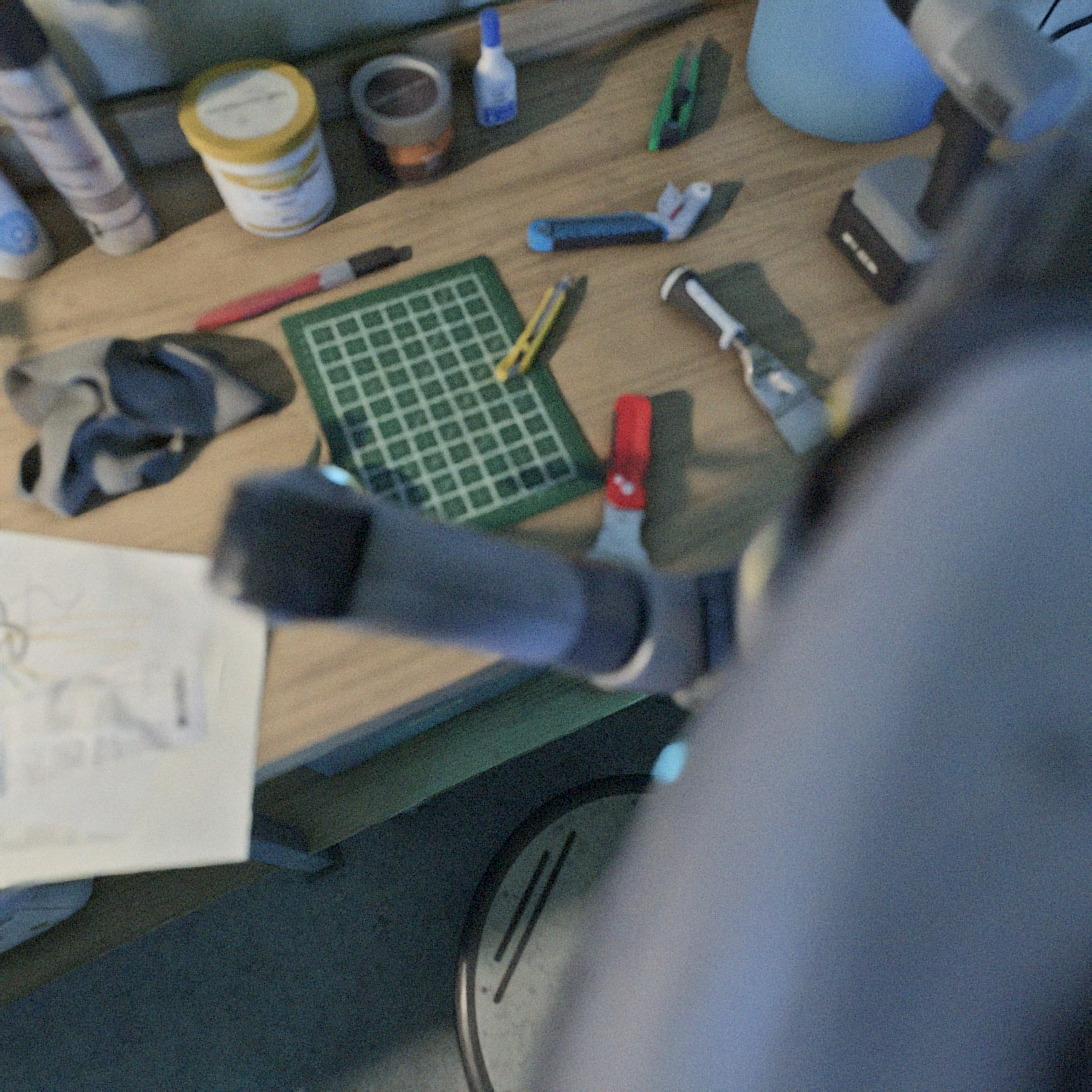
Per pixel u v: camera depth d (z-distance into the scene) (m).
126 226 0.813
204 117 0.769
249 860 1.231
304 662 0.655
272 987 1.309
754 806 0.121
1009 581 0.129
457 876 1.379
